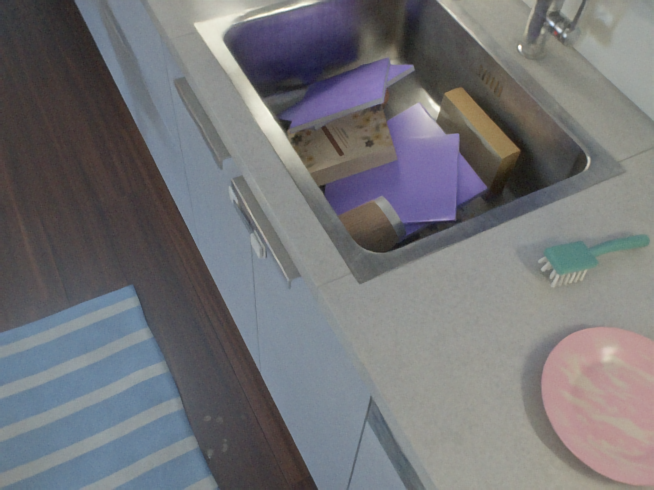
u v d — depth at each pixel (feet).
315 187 3.087
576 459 2.423
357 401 3.043
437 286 2.821
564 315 2.781
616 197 3.192
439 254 2.920
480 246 2.961
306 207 3.021
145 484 5.109
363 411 3.013
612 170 3.287
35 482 5.063
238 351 5.840
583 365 2.619
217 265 5.341
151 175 6.942
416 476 2.655
